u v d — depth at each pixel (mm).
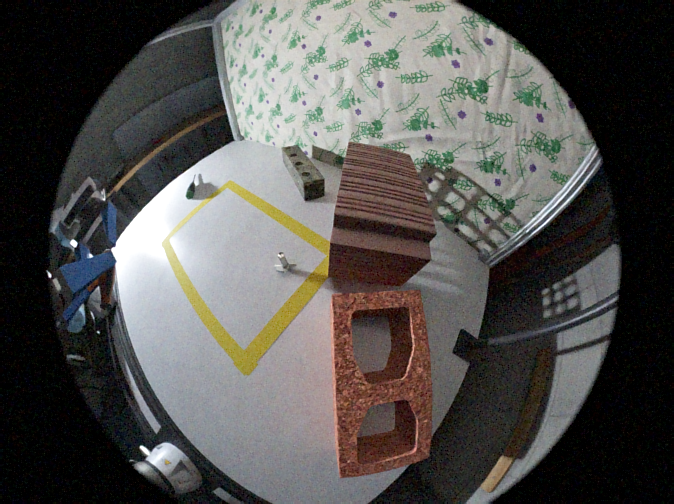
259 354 258
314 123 423
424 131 277
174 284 298
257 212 410
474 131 201
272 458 155
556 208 133
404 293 236
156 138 590
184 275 312
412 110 253
